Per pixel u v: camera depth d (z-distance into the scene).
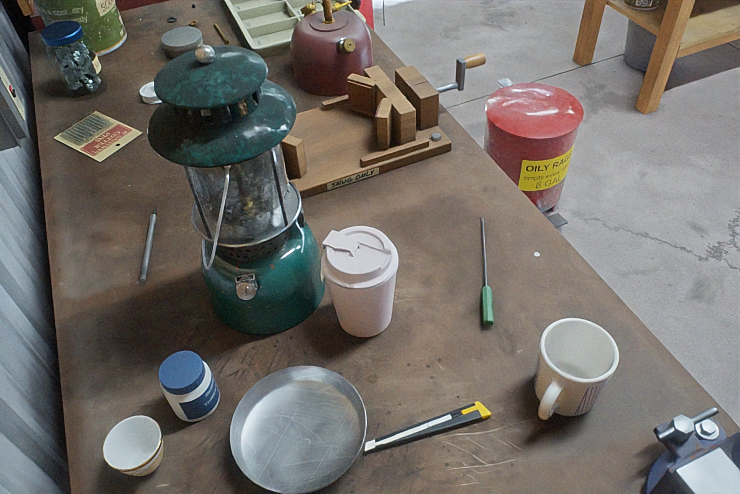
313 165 0.994
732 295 1.927
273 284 0.739
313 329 0.798
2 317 0.764
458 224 0.915
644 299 1.933
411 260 0.871
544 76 2.818
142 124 1.129
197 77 0.578
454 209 0.935
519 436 0.685
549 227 0.901
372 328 0.769
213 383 0.710
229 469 0.676
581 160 2.404
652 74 2.468
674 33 2.317
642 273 2.005
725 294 1.931
